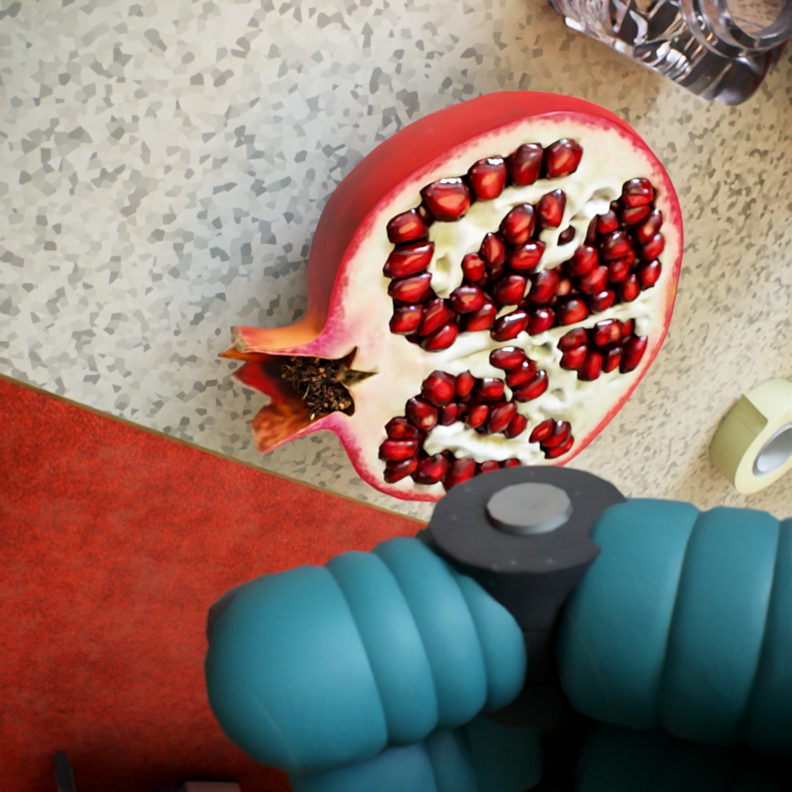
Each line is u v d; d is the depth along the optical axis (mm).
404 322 143
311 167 173
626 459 304
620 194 145
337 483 242
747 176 233
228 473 1224
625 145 138
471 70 173
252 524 1321
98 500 1146
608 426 284
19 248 154
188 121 154
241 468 1229
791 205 251
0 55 128
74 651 1341
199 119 155
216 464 1202
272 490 1289
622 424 288
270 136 164
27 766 1522
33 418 1008
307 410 155
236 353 152
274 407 156
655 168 144
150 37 139
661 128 206
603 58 184
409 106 173
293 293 192
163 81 146
